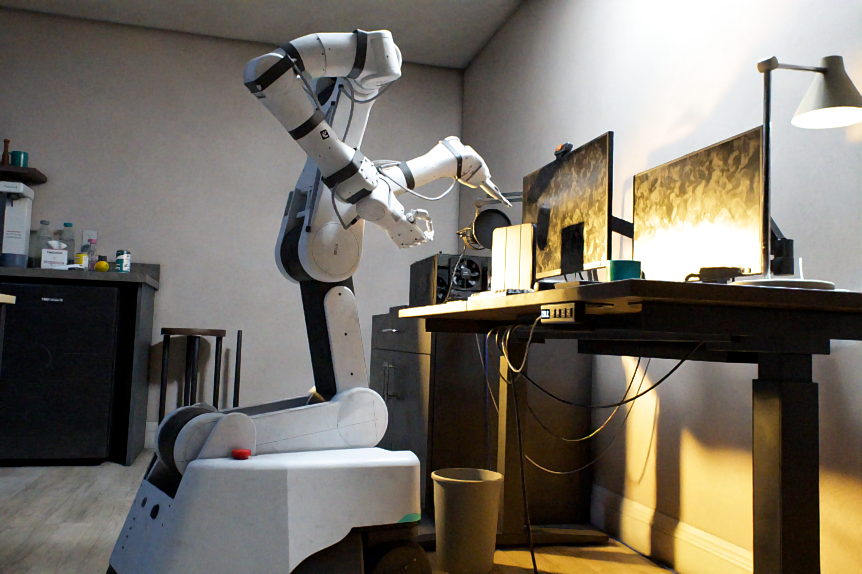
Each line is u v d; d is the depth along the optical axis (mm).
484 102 4266
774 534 1196
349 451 1743
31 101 4083
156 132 4233
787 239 1735
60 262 3798
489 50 4228
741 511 1959
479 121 4338
